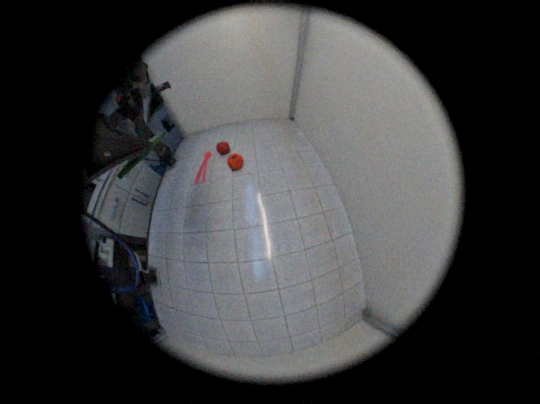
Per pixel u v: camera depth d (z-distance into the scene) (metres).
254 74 0.358
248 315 0.177
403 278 0.080
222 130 0.586
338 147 0.335
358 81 0.132
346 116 0.244
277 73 0.368
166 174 0.410
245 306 0.194
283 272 0.254
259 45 0.197
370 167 0.217
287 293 0.221
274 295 0.217
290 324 0.162
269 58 0.276
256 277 0.244
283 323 0.165
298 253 0.282
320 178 0.415
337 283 0.226
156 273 0.178
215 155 0.465
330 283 0.229
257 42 0.179
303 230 0.316
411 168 0.097
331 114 0.307
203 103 0.435
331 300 0.197
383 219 0.186
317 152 0.493
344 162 0.324
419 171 0.079
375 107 0.134
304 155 0.477
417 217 0.087
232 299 0.202
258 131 0.569
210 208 0.338
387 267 0.143
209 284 0.217
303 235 0.308
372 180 0.218
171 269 0.213
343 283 0.223
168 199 0.342
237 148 0.488
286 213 0.342
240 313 0.179
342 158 0.330
